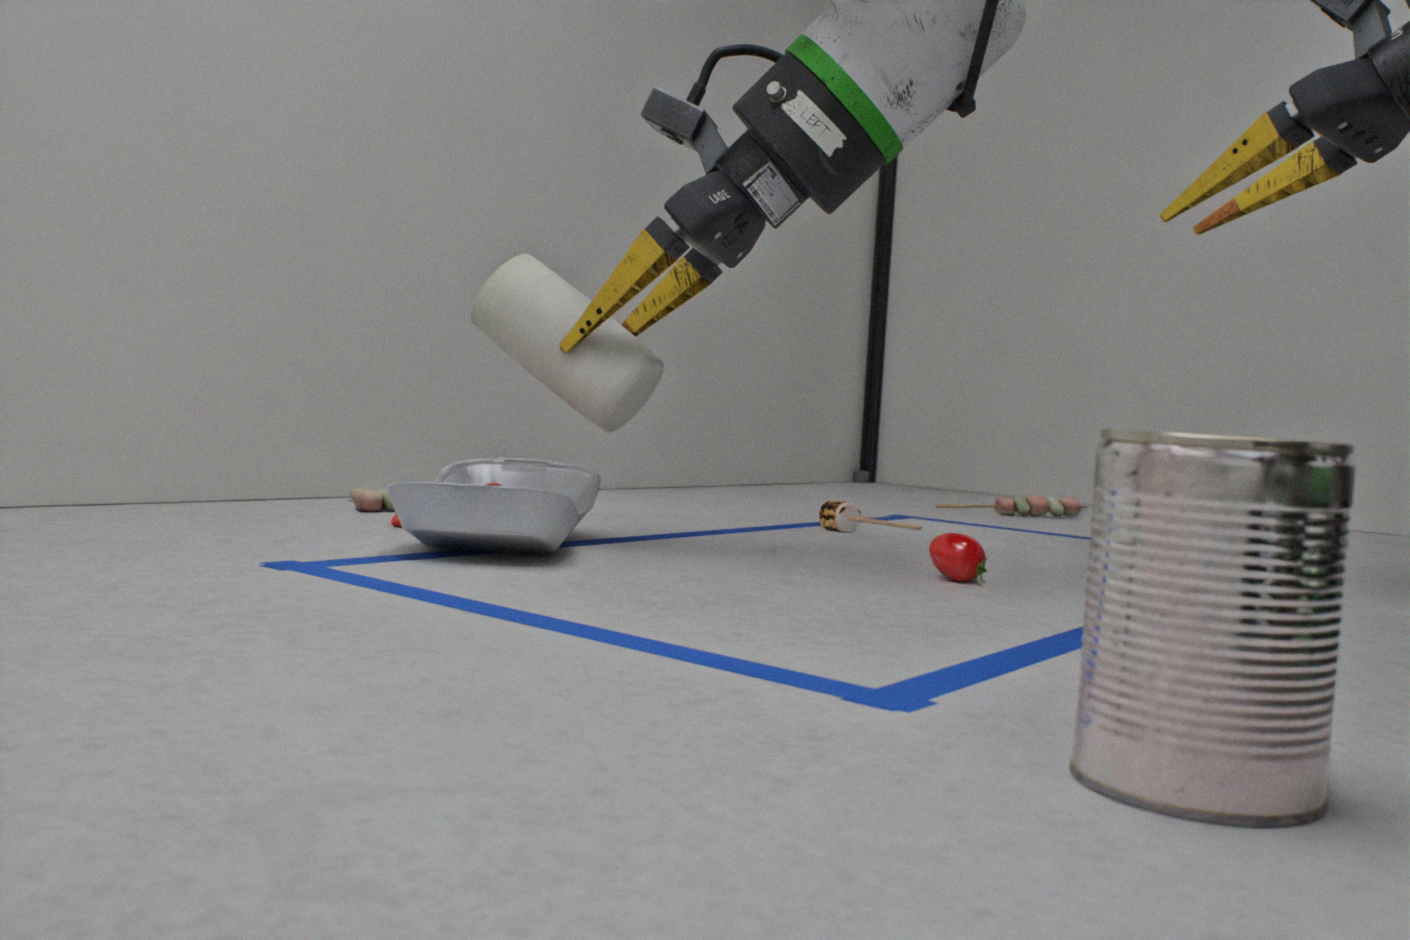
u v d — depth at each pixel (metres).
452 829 0.309
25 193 0.912
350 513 1.023
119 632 0.514
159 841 0.290
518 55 1.282
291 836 0.298
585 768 0.366
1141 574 0.359
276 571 0.698
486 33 1.246
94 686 0.426
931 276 1.845
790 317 1.719
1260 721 0.346
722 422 1.615
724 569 0.818
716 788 0.354
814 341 1.773
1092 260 1.694
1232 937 0.272
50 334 0.934
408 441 1.211
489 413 1.292
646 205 1.461
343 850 0.291
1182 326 1.621
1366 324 1.488
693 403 1.563
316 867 0.280
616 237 1.424
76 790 0.321
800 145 0.793
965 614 0.692
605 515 1.135
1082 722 0.382
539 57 1.306
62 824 0.297
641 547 0.911
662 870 0.290
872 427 1.887
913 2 0.766
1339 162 0.872
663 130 0.847
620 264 0.807
